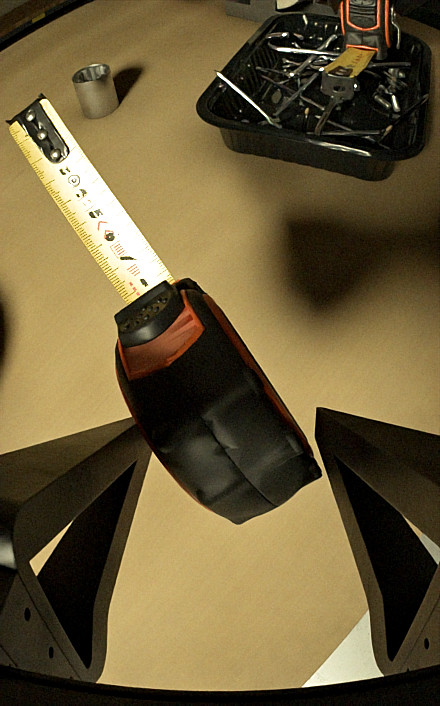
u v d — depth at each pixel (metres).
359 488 0.107
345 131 0.304
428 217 0.288
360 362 0.248
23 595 0.056
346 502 0.107
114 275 0.152
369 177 0.293
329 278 0.270
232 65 0.315
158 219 0.295
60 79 0.393
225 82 0.311
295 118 0.333
